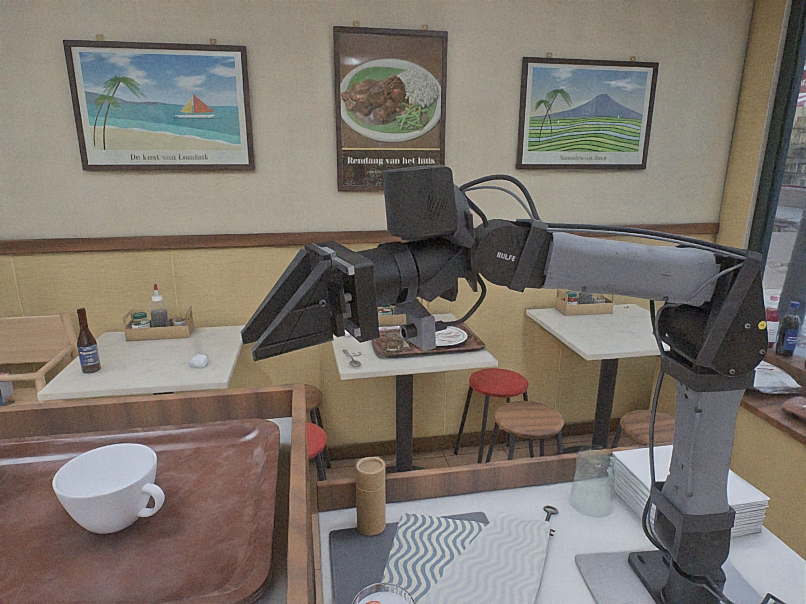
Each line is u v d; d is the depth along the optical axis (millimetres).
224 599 445
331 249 475
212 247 2213
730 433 573
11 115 1960
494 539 800
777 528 1951
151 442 700
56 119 1992
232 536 542
